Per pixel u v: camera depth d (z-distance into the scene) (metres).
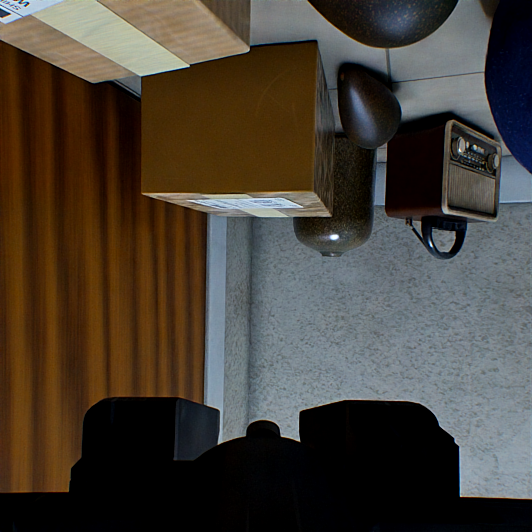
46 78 0.419
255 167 0.418
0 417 0.384
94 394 0.496
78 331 0.467
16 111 0.388
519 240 0.845
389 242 0.920
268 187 0.416
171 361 0.655
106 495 0.130
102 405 0.139
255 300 1.020
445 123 0.591
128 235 0.544
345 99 0.463
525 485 0.857
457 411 0.890
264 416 1.022
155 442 0.139
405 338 0.916
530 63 0.276
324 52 0.427
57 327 0.440
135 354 0.567
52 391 0.437
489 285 0.864
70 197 0.450
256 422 0.124
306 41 0.404
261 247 1.011
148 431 0.139
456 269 0.881
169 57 0.310
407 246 0.909
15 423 0.398
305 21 0.372
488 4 0.347
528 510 0.129
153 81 0.439
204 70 0.427
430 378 0.904
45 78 0.418
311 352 0.981
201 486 0.095
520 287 0.847
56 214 0.433
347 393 0.959
